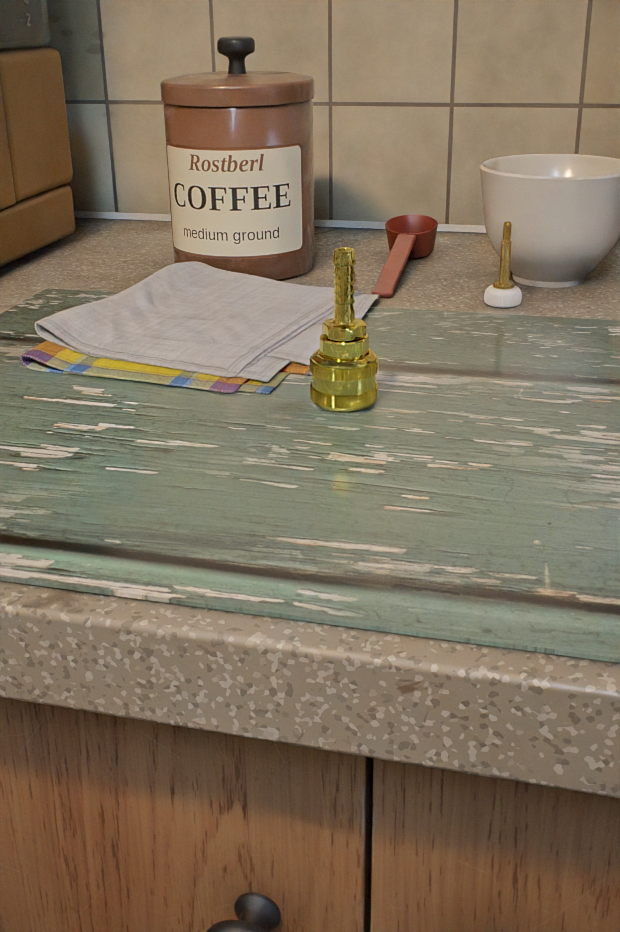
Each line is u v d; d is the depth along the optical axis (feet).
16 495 1.366
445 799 1.251
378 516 1.294
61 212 2.710
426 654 1.038
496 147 2.719
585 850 1.228
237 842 1.373
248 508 1.320
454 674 1.017
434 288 2.304
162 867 1.430
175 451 1.488
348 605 1.108
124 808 1.402
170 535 1.258
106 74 2.909
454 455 1.458
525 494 1.342
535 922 1.295
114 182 3.035
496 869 1.276
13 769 1.427
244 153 2.234
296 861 1.359
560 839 1.231
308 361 1.800
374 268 2.479
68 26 2.881
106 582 1.160
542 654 1.034
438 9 2.619
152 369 1.782
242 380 1.724
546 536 1.239
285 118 2.242
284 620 1.098
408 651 1.043
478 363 1.814
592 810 1.201
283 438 1.525
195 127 2.235
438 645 1.052
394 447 1.488
